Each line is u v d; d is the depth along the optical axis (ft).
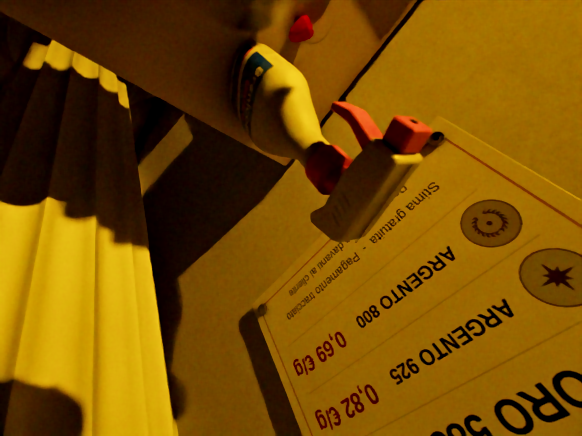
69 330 0.658
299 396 1.013
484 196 0.748
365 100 1.157
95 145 1.185
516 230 0.686
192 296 1.776
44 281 0.695
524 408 0.611
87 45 0.688
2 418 0.482
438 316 0.762
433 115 0.944
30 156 1.008
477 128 0.842
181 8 0.719
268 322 1.198
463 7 0.953
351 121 0.507
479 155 0.777
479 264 0.724
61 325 0.659
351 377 0.894
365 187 0.479
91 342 0.641
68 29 0.653
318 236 1.175
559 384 0.583
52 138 1.107
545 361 0.604
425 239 0.829
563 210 0.636
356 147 1.138
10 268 0.702
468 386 0.686
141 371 0.699
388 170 0.431
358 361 0.890
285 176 1.403
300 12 0.856
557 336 0.600
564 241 0.624
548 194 0.659
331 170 0.575
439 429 0.707
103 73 1.906
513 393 0.628
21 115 1.211
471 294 0.722
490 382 0.659
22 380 0.533
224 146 1.907
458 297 0.740
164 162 2.655
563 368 0.584
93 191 0.989
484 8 0.904
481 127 0.835
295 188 1.334
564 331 0.594
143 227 1.181
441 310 0.761
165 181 2.531
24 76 1.474
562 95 0.720
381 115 1.087
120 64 0.746
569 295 0.601
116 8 0.664
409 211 0.880
